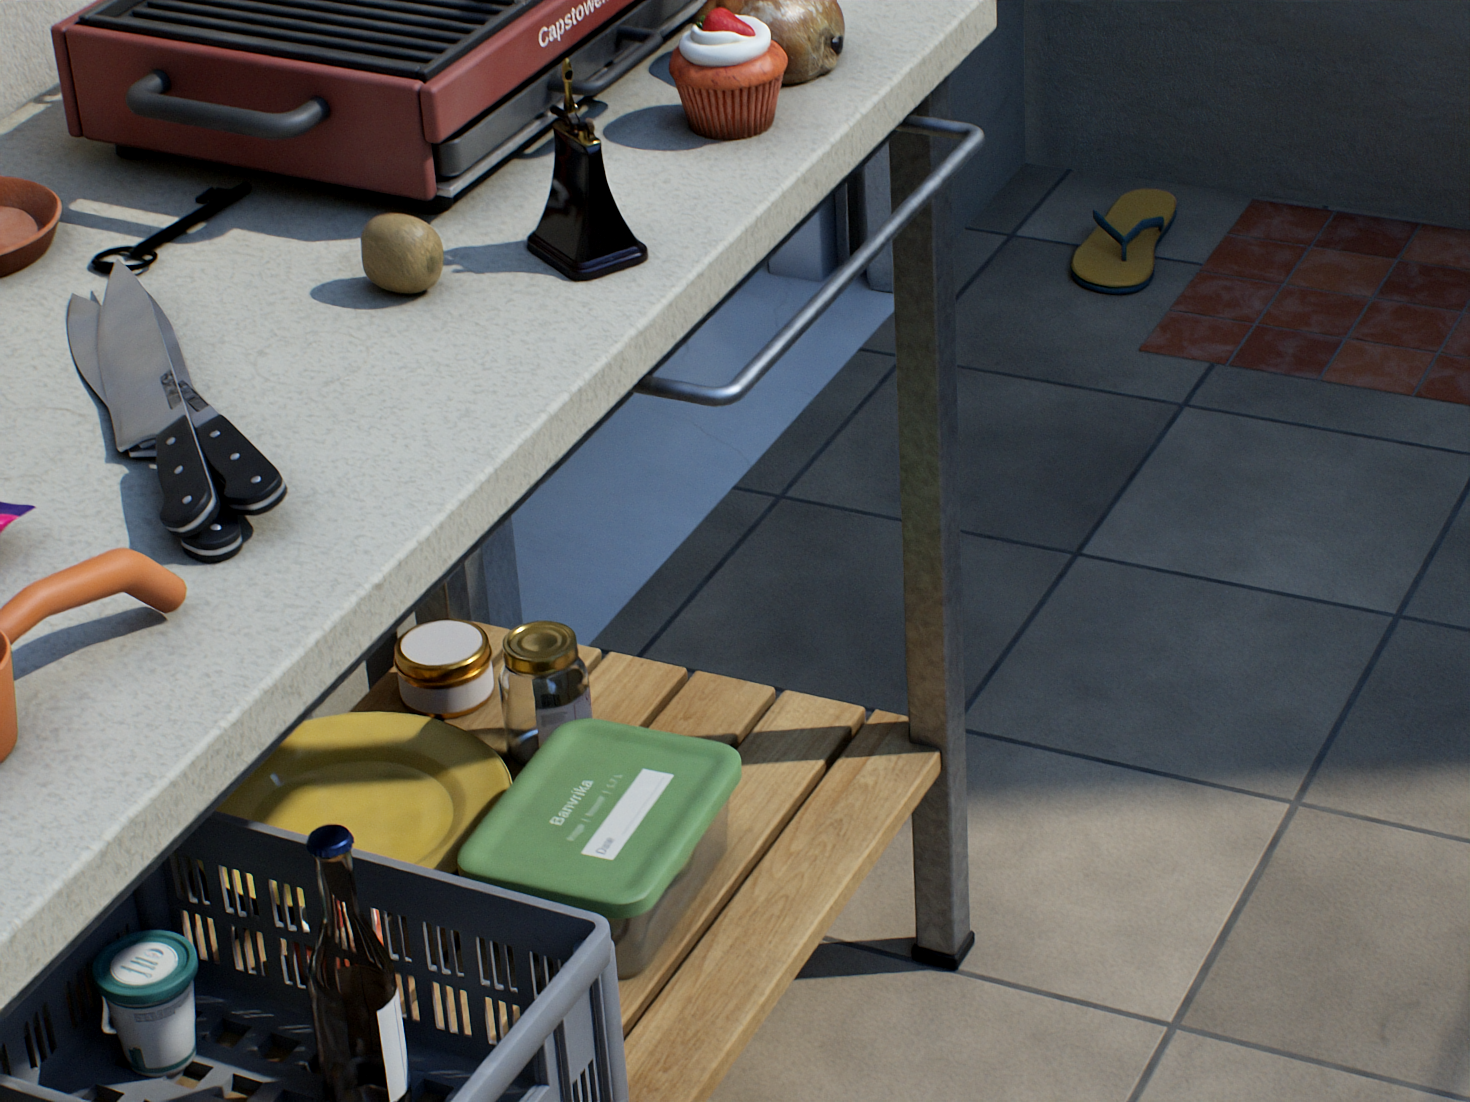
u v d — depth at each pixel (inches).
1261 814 112.70
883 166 144.73
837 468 134.98
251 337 73.68
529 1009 81.53
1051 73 156.74
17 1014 87.57
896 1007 104.84
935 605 99.14
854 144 82.53
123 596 64.30
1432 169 150.50
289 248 77.58
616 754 97.11
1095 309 145.99
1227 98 153.28
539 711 100.67
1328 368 139.96
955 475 97.65
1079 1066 101.87
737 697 105.07
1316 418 136.37
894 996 105.32
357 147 77.83
